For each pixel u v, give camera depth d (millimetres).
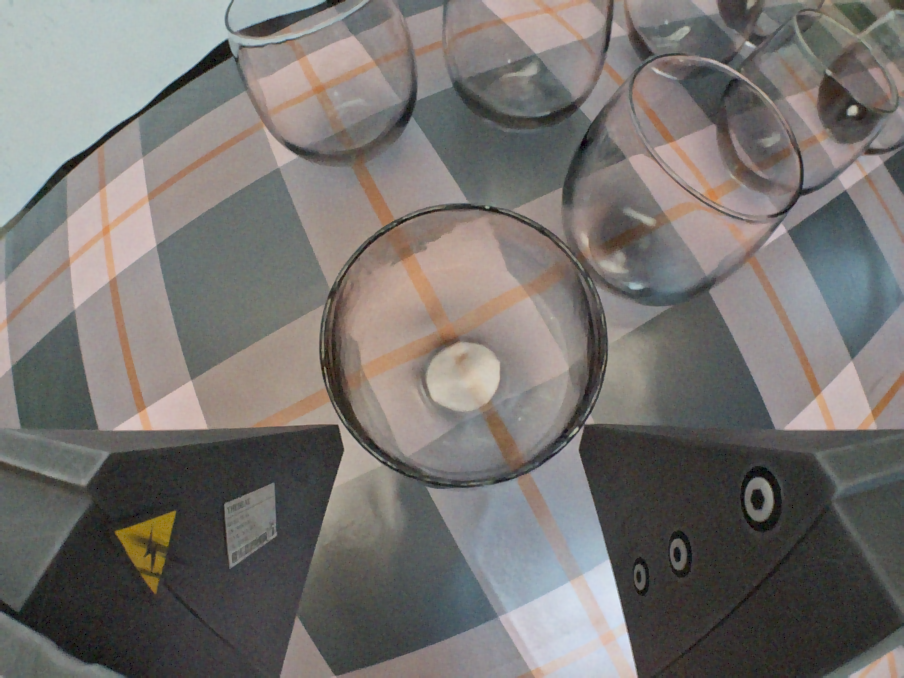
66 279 233
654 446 71
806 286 203
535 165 226
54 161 251
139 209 239
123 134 256
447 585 185
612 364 202
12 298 236
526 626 179
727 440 51
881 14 261
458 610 182
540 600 181
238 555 58
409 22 256
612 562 86
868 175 216
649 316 206
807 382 192
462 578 186
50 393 217
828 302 200
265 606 64
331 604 186
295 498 85
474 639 179
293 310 217
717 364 198
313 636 182
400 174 229
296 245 224
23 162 226
